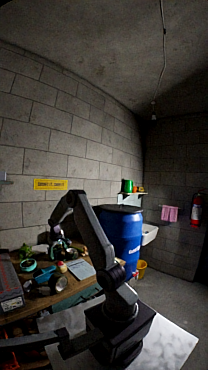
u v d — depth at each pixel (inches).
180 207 72.05
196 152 64.93
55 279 21.90
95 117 54.52
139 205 88.04
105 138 60.33
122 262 36.43
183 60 30.71
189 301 49.14
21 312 15.13
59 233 25.84
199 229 63.97
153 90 51.52
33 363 16.54
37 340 6.58
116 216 48.21
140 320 12.45
